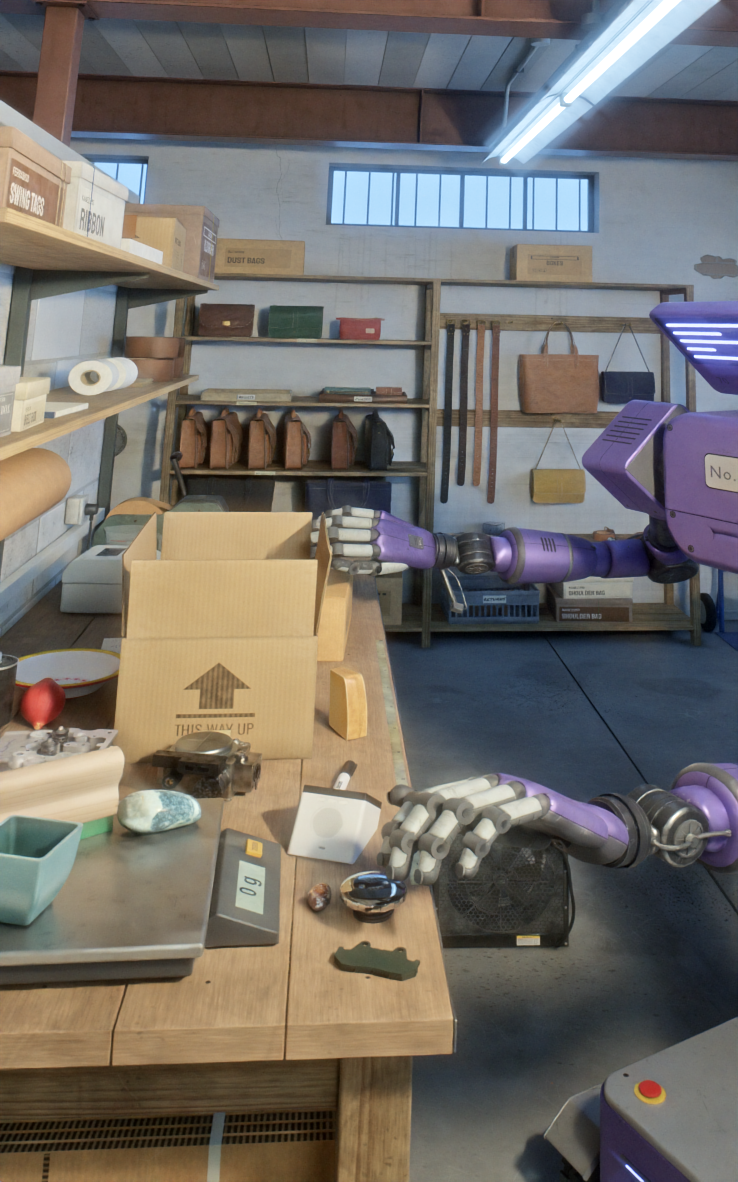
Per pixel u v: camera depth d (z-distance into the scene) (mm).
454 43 3921
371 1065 1007
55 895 1096
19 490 1631
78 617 2327
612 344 5302
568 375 5081
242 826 1370
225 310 4890
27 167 1280
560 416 5172
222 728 1584
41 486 1738
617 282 5376
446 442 5059
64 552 2584
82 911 1086
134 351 2966
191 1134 1057
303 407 5090
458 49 4004
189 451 4629
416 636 4674
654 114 4800
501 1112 1815
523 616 4726
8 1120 1069
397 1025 987
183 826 1279
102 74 4525
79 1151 1032
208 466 4723
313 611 1633
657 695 3973
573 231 5537
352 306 5221
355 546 2123
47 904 1084
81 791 1241
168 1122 1073
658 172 5528
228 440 4673
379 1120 997
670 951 2311
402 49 4015
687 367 4900
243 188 5300
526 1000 2129
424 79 4496
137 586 1602
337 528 2147
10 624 2252
